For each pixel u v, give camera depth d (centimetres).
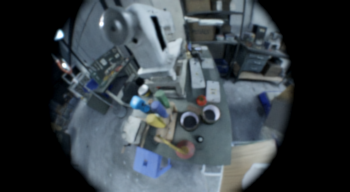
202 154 22.0
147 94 50.8
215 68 51.4
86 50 178.1
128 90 143.7
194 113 30.5
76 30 94.5
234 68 117.8
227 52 119.1
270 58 65.8
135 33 15.6
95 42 148.5
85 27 96.5
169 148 27.4
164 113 22.6
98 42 149.4
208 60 59.6
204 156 21.2
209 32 73.8
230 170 15.5
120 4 68.9
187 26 51.7
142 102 37.9
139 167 42.0
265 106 62.7
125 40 13.1
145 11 11.7
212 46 121.9
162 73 27.1
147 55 22.7
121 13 7.9
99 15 80.0
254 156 13.8
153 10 14.6
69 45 136.8
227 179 13.1
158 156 47.7
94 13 71.5
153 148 28.8
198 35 82.9
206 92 39.7
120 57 158.1
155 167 41.0
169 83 33.8
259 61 60.9
